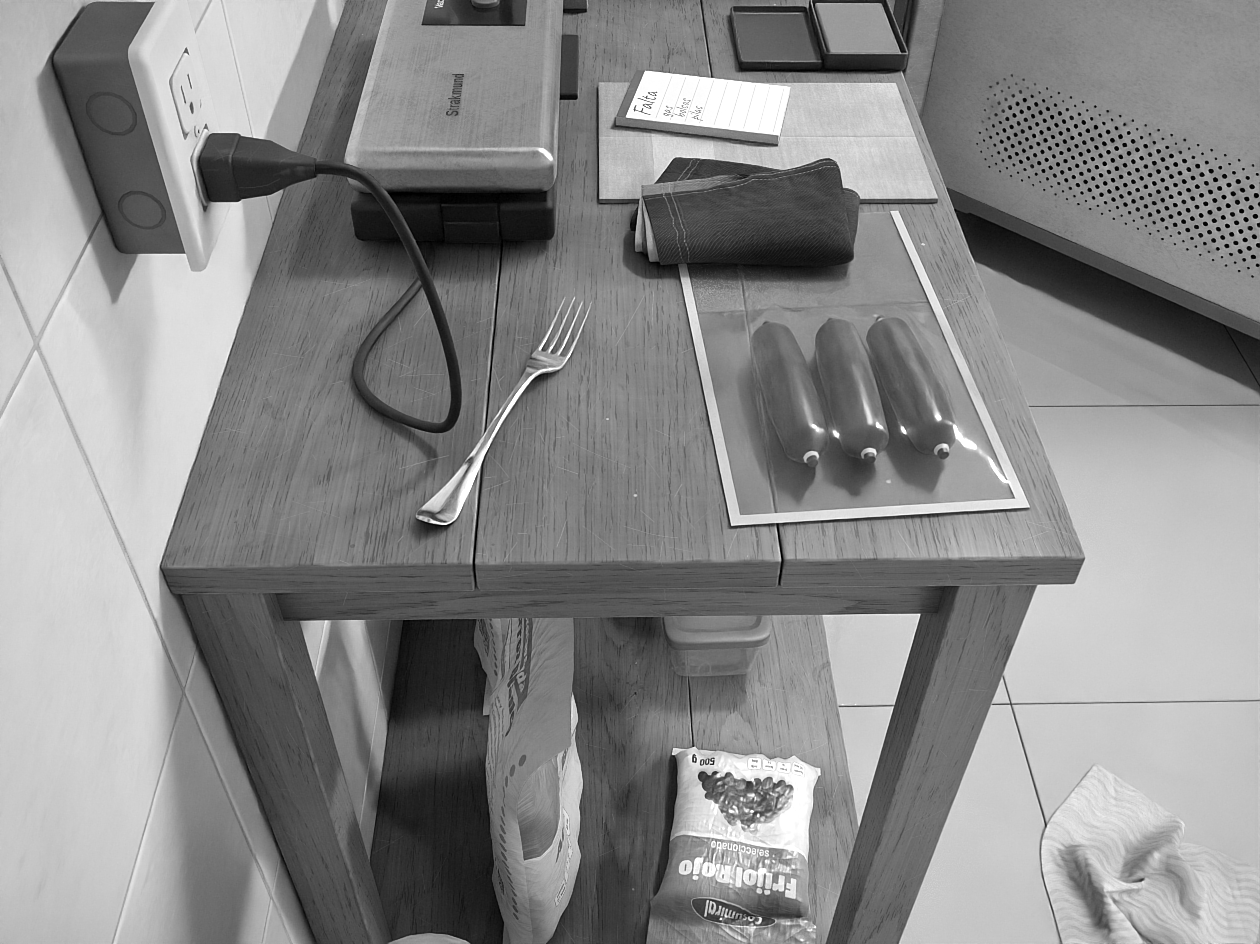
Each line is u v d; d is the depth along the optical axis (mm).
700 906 1156
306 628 973
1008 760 1604
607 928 1178
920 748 797
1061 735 1632
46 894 516
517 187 822
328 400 743
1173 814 1552
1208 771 1597
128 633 607
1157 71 1953
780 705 1363
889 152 953
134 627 615
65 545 537
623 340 789
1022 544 669
